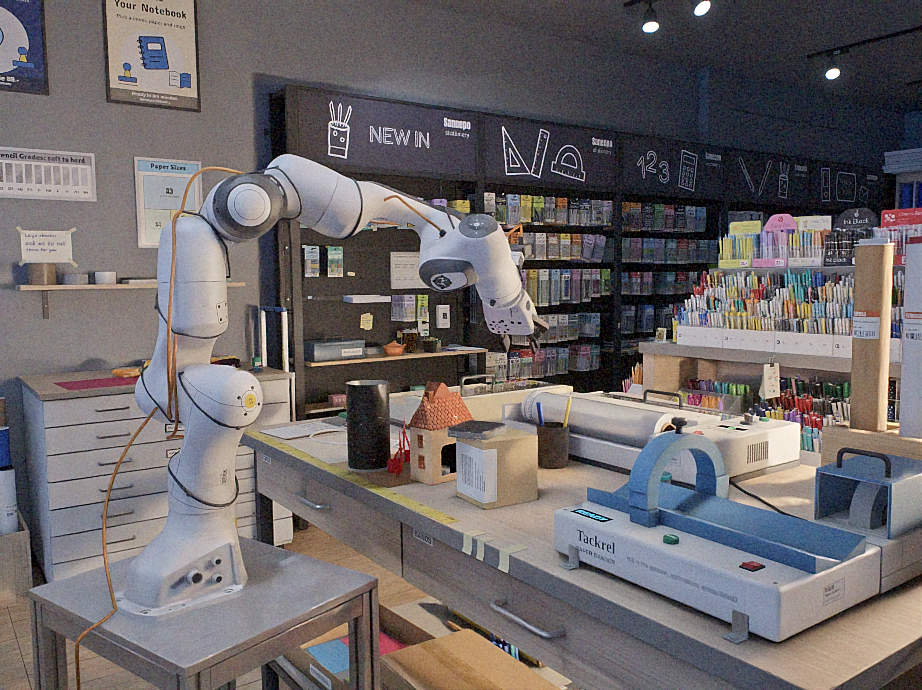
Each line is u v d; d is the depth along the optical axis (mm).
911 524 1085
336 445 2019
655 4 4759
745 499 1504
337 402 4237
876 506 1105
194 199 4002
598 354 5385
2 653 2782
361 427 1735
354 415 1739
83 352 3749
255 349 4251
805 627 930
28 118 3551
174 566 1243
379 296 4518
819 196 6790
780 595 895
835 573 962
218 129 4057
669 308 5811
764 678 857
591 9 4836
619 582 1106
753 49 5741
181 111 3942
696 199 6183
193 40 3948
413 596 3239
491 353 4903
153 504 3279
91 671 2647
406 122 4319
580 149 5098
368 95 4166
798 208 6801
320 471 1789
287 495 2040
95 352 3780
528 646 1245
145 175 3856
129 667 1151
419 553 1506
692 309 3578
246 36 4111
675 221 5758
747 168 6161
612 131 5252
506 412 2042
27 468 3597
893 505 1050
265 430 2216
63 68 3621
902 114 8098
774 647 909
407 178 4617
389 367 4629
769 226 3549
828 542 1010
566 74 5440
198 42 3969
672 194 5650
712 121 6266
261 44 4161
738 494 1538
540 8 4808
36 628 1331
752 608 922
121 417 3183
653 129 5996
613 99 5724
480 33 4989
